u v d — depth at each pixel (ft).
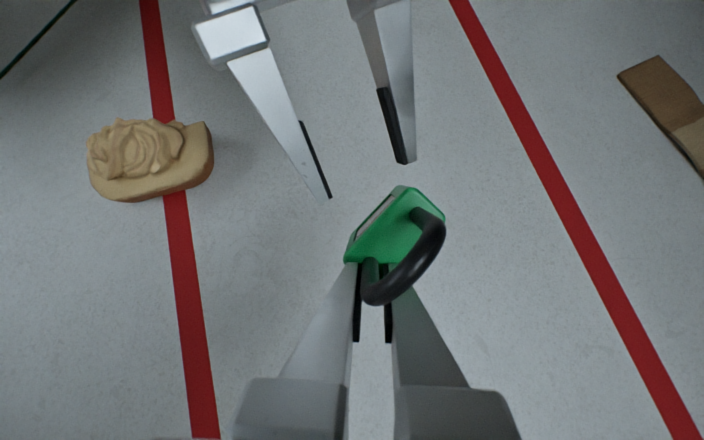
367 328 0.981
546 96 1.198
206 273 1.033
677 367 0.940
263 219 1.080
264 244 1.057
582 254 1.034
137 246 1.060
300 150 0.375
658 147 1.135
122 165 0.996
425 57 1.253
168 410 0.926
